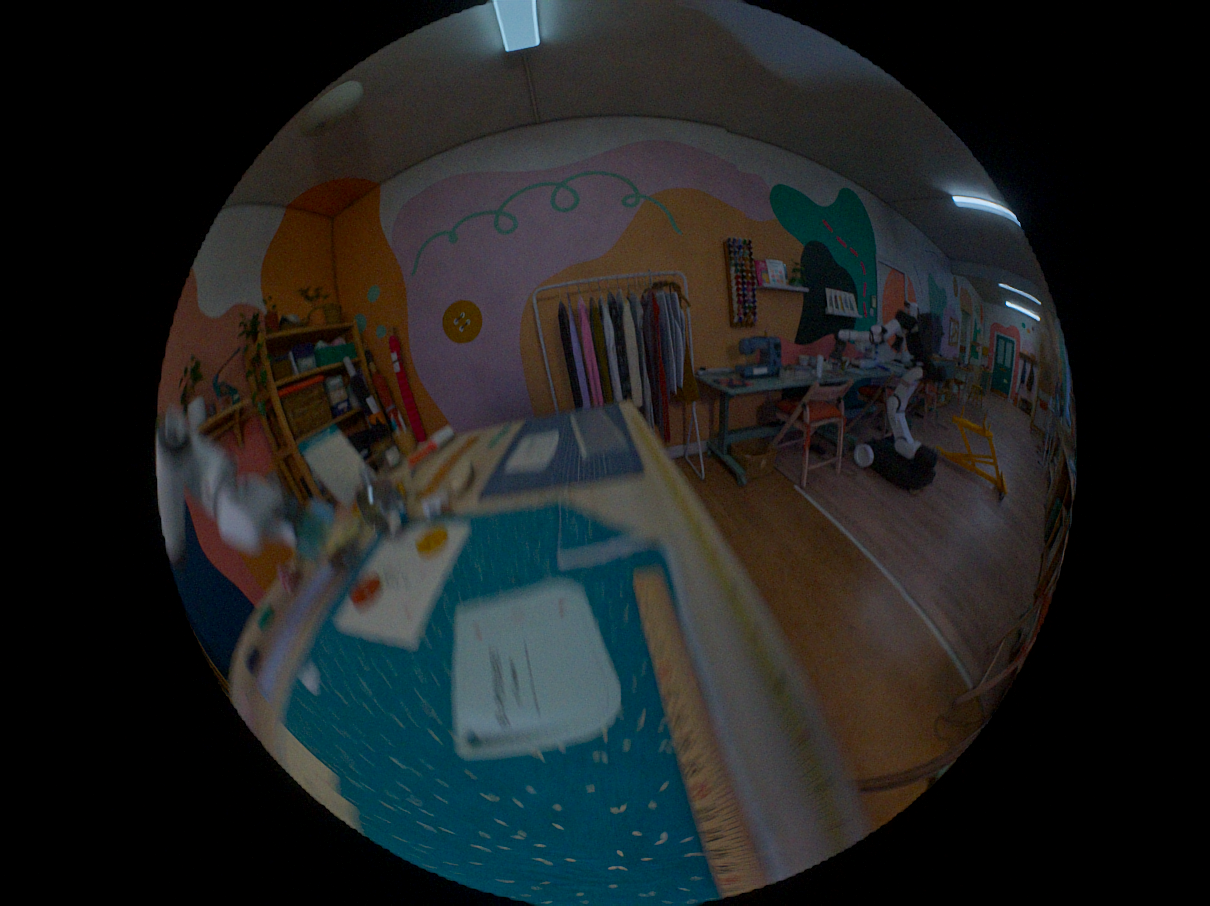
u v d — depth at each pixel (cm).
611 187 125.3
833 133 58.1
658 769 8.7
